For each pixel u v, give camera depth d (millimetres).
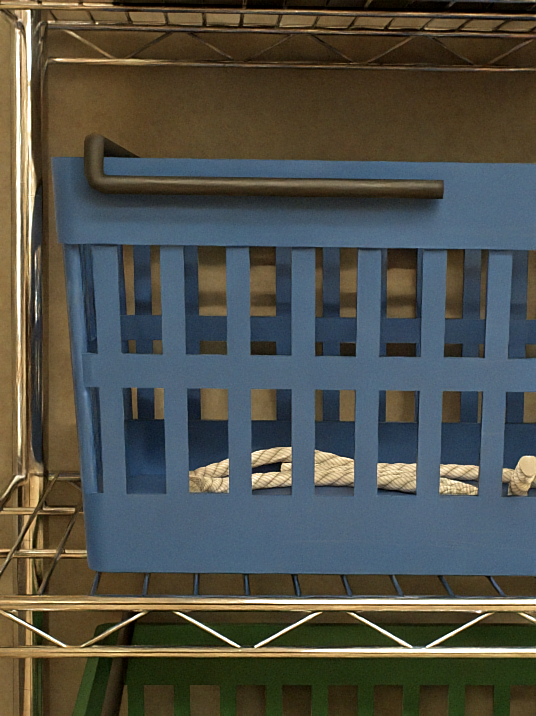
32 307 926
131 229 658
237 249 662
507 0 628
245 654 653
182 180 644
